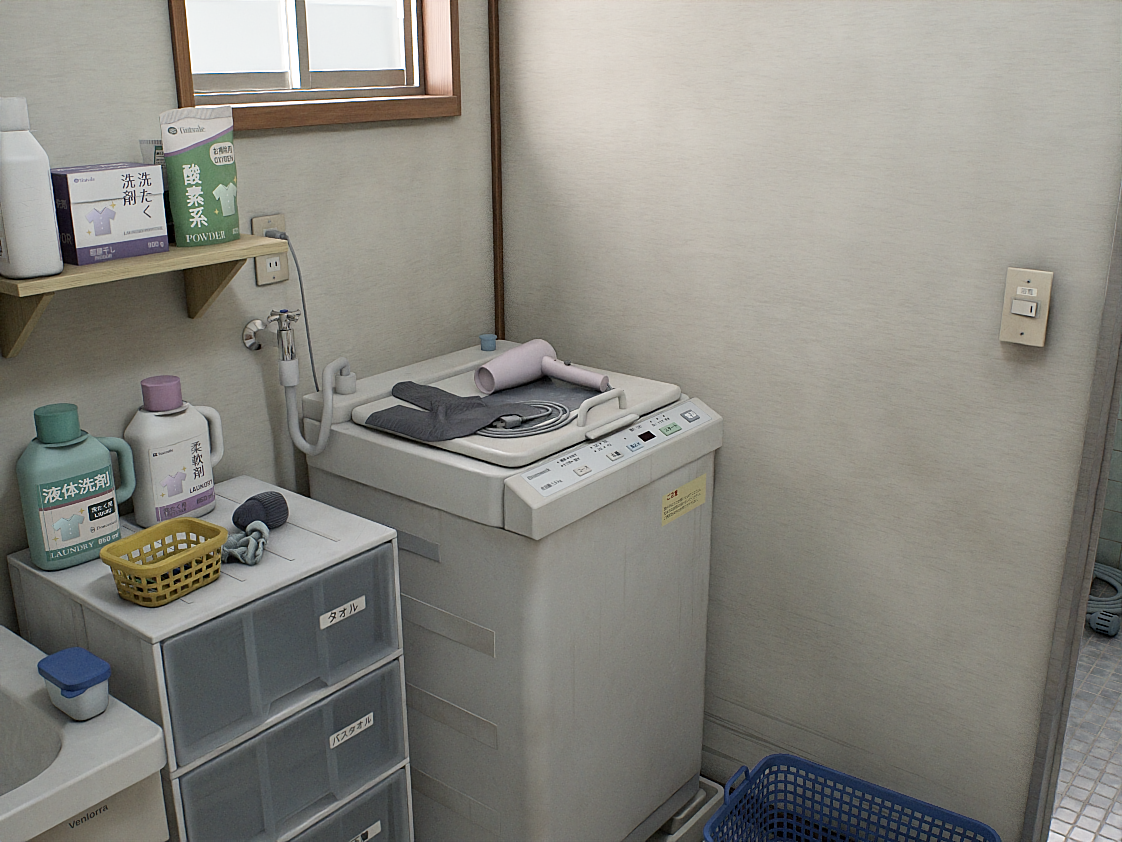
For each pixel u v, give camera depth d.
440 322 2.571
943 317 2.035
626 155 2.381
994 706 2.160
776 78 2.123
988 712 2.172
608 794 2.243
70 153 1.812
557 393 2.259
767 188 2.193
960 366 2.037
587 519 1.993
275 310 2.198
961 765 2.237
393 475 2.069
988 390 2.016
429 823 2.278
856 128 2.049
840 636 2.342
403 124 2.366
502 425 2.045
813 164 2.120
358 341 2.385
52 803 1.383
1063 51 1.799
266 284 2.169
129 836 1.526
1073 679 2.095
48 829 1.424
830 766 2.440
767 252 2.228
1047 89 1.828
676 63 2.250
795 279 2.204
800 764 2.357
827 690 2.396
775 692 2.485
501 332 2.722
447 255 2.547
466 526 1.980
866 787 2.279
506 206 2.627
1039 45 1.819
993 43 1.863
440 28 2.419
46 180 1.586
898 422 2.141
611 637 2.135
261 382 2.205
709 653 2.576
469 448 1.973
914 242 2.034
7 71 1.708
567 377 2.289
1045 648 2.067
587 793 2.178
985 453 2.048
